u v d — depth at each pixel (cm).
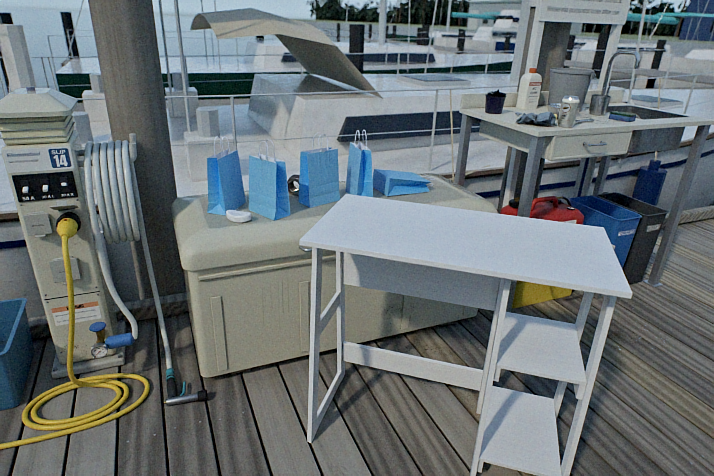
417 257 120.2
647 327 228.3
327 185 191.4
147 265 206.3
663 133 232.0
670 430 169.8
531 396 167.2
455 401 179.2
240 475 147.3
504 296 124.6
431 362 171.1
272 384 184.0
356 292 192.1
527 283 234.7
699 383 193.1
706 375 197.8
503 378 191.8
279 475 147.6
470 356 203.8
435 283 155.4
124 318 213.6
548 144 197.7
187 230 167.7
